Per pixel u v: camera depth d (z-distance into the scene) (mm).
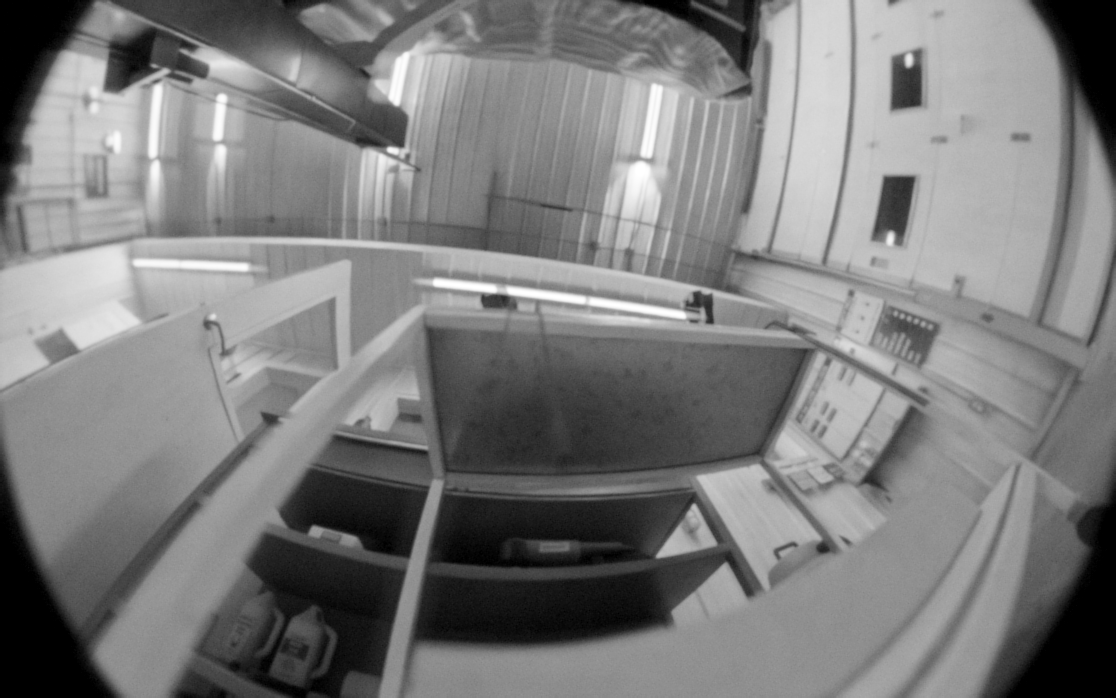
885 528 176
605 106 2685
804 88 1955
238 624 311
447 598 513
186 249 1485
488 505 700
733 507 1367
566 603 575
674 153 2957
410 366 2265
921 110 889
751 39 1303
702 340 568
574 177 2970
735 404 695
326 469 613
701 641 125
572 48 1465
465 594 506
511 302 462
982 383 719
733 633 126
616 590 572
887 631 83
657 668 111
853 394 1702
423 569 412
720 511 1338
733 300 2420
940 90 686
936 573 103
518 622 620
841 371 1839
